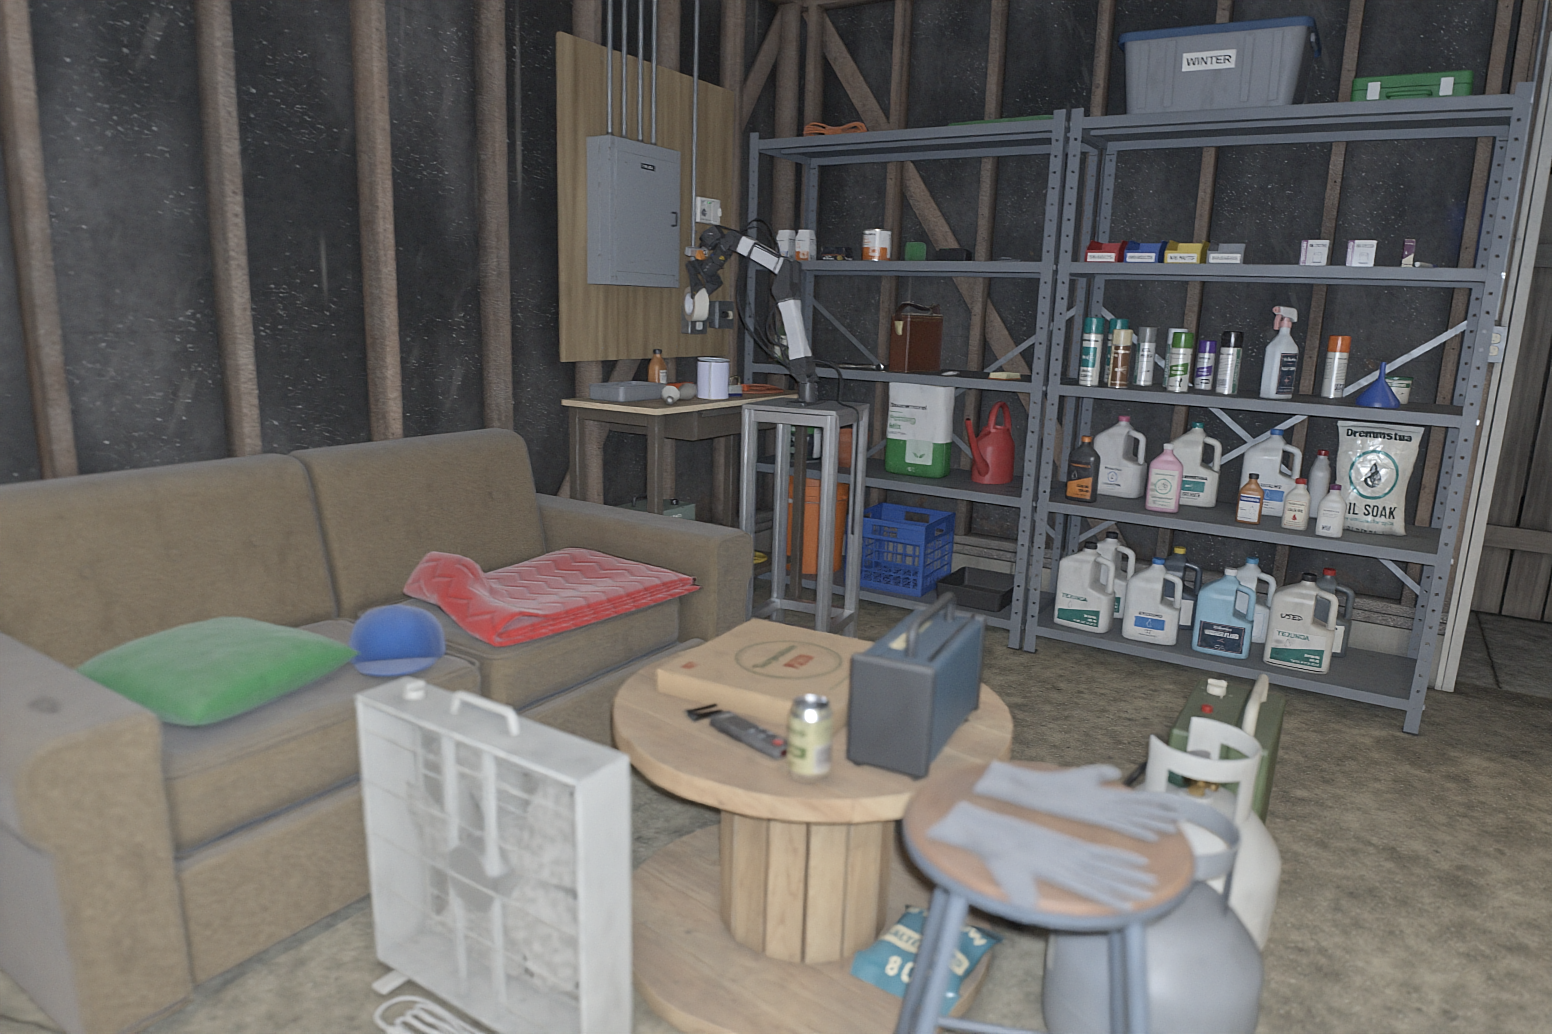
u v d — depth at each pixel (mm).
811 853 1645
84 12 1933
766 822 1657
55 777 1261
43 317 1887
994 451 3569
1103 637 3300
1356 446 2938
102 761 1310
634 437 3623
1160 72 2939
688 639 2611
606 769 1369
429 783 1836
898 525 3690
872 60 3969
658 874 1951
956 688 1578
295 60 2329
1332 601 2984
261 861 1557
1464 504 3057
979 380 3362
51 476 1966
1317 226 3221
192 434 2256
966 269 3318
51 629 1771
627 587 2374
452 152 2755
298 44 2328
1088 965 1365
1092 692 3081
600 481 3369
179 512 1983
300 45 2333
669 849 2043
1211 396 2968
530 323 3105
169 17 2072
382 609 1917
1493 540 3968
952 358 4005
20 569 1738
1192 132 3174
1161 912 972
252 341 2261
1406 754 2684
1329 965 1777
